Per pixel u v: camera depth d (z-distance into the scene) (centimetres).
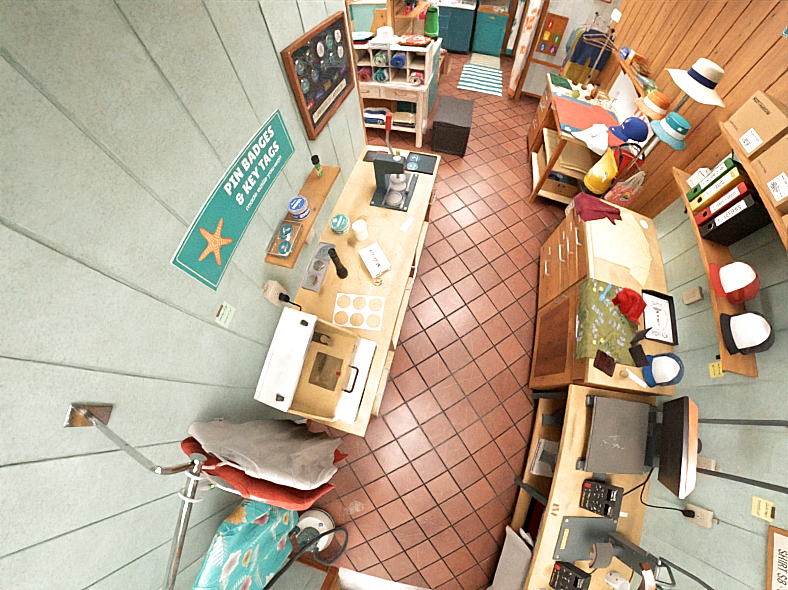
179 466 36.1
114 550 36.3
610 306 123.2
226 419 85.7
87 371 34.9
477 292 219.5
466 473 167.7
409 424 182.8
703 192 86.2
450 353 201.7
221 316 77.4
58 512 26.3
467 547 145.4
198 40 39.4
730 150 83.4
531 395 186.9
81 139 26.6
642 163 145.9
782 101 54.9
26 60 15.8
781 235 50.2
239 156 66.4
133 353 46.0
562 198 238.1
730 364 65.1
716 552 52.4
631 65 151.9
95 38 22.3
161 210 47.5
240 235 77.7
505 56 402.2
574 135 167.6
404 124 264.3
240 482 51.2
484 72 365.5
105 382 38.9
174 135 44.4
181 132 45.9
